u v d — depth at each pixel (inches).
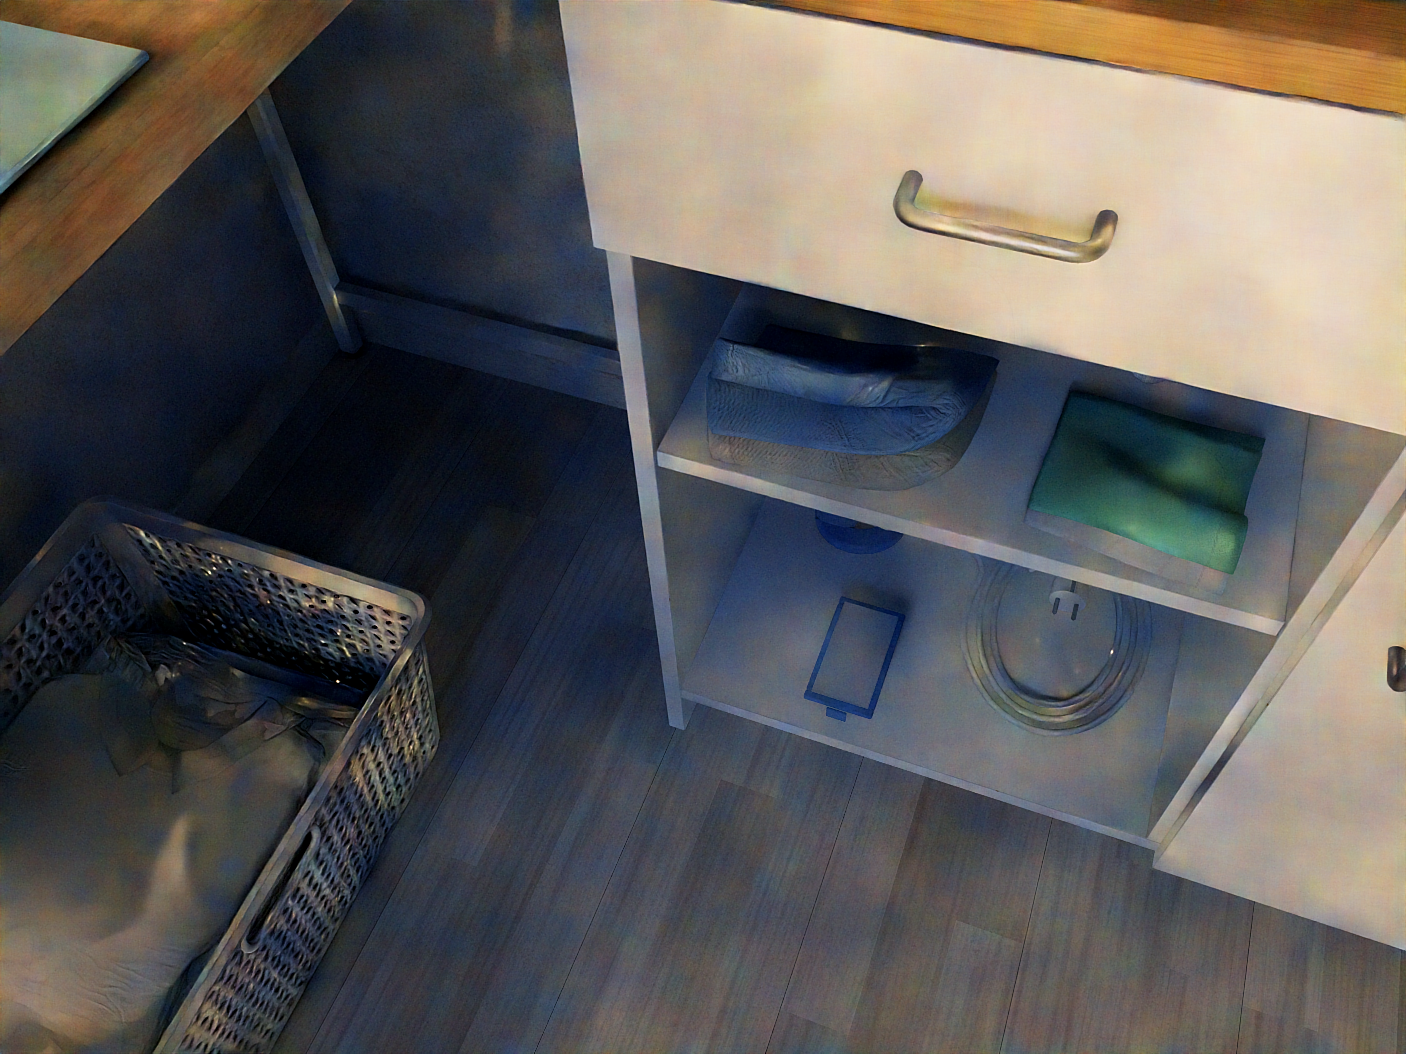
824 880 45.83
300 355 60.43
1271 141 20.65
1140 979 43.28
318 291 59.45
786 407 33.86
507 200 52.52
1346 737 32.79
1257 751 34.81
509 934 45.03
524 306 57.67
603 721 50.13
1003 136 22.43
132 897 38.83
